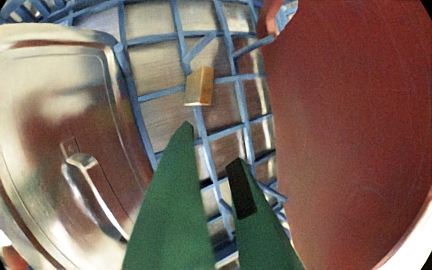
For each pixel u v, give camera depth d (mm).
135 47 154
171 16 164
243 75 216
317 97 81
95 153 104
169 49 174
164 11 158
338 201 62
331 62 55
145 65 165
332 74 57
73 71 82
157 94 168
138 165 157
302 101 109
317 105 84
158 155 180
